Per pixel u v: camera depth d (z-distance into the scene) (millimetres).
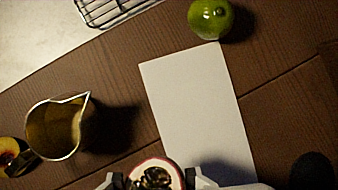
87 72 359
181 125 362
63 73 358
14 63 435
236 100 362
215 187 250
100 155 363
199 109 361
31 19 433
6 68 435
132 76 361
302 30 364
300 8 362
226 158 365
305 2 362
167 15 359
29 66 436
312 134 369
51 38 435
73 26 435
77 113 347
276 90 366
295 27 363
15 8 431
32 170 362
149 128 364
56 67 358
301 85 366
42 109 328
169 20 359
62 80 359
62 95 322
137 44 359
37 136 314
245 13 361
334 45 318
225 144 364
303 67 365
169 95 360
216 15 299
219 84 361
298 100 367
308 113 368
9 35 433
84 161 363
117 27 358
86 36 436
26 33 433
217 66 360
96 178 364
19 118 359
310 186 352
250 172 367
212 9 298
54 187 364
